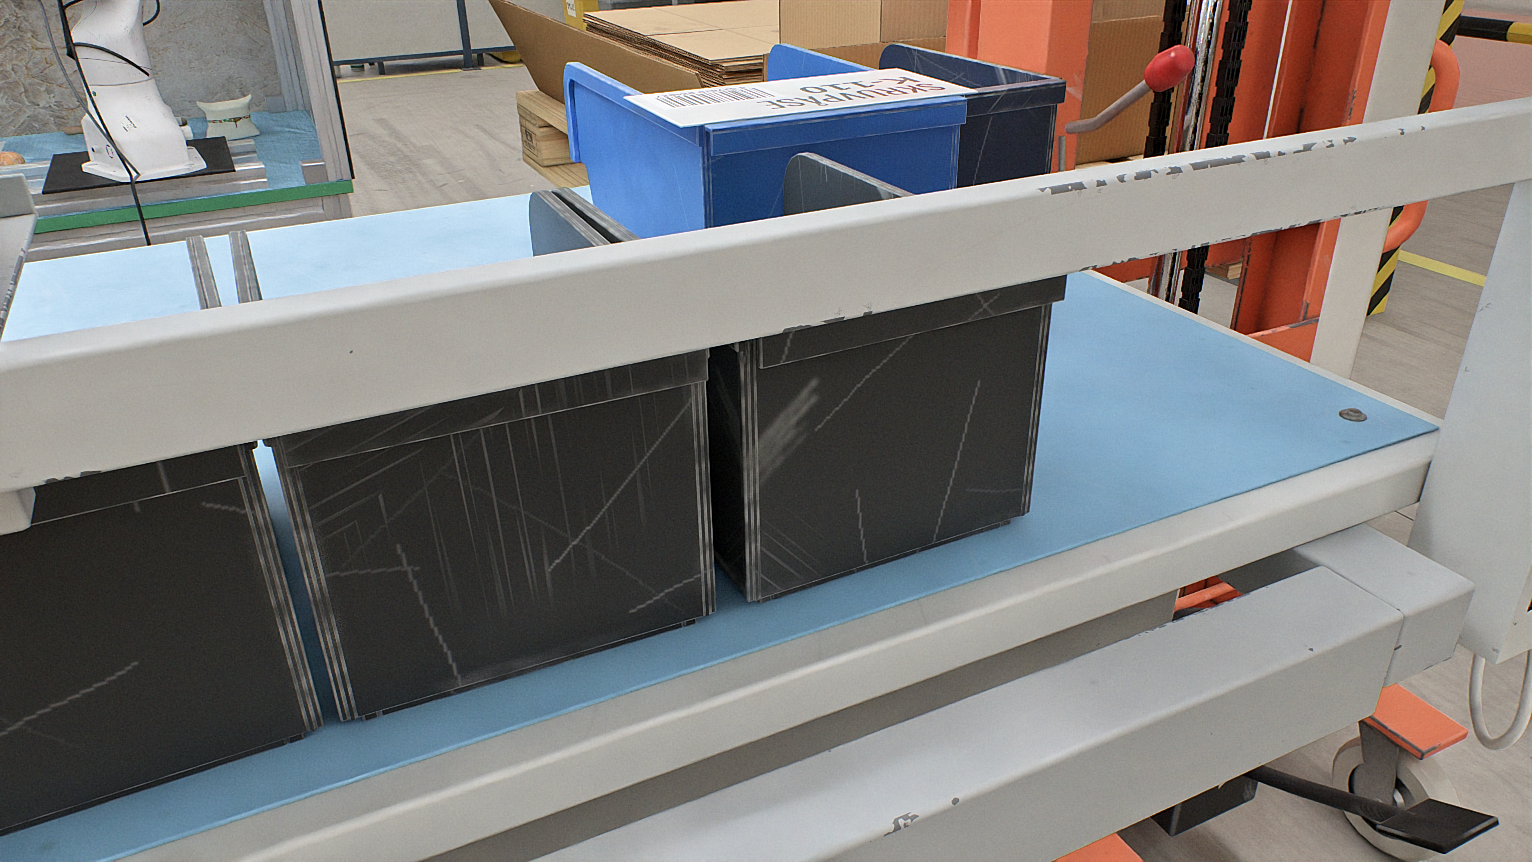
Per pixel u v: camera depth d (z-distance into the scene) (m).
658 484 0.413
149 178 1.874
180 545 0.345
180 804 0.372
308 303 0.262
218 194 1.959
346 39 7.019
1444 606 0.515
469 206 1.009
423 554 0.383
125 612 0.346
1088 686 0.462
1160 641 0.487
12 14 2.327
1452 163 0.421
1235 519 0.522
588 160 0.873
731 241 0.300
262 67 2.573
